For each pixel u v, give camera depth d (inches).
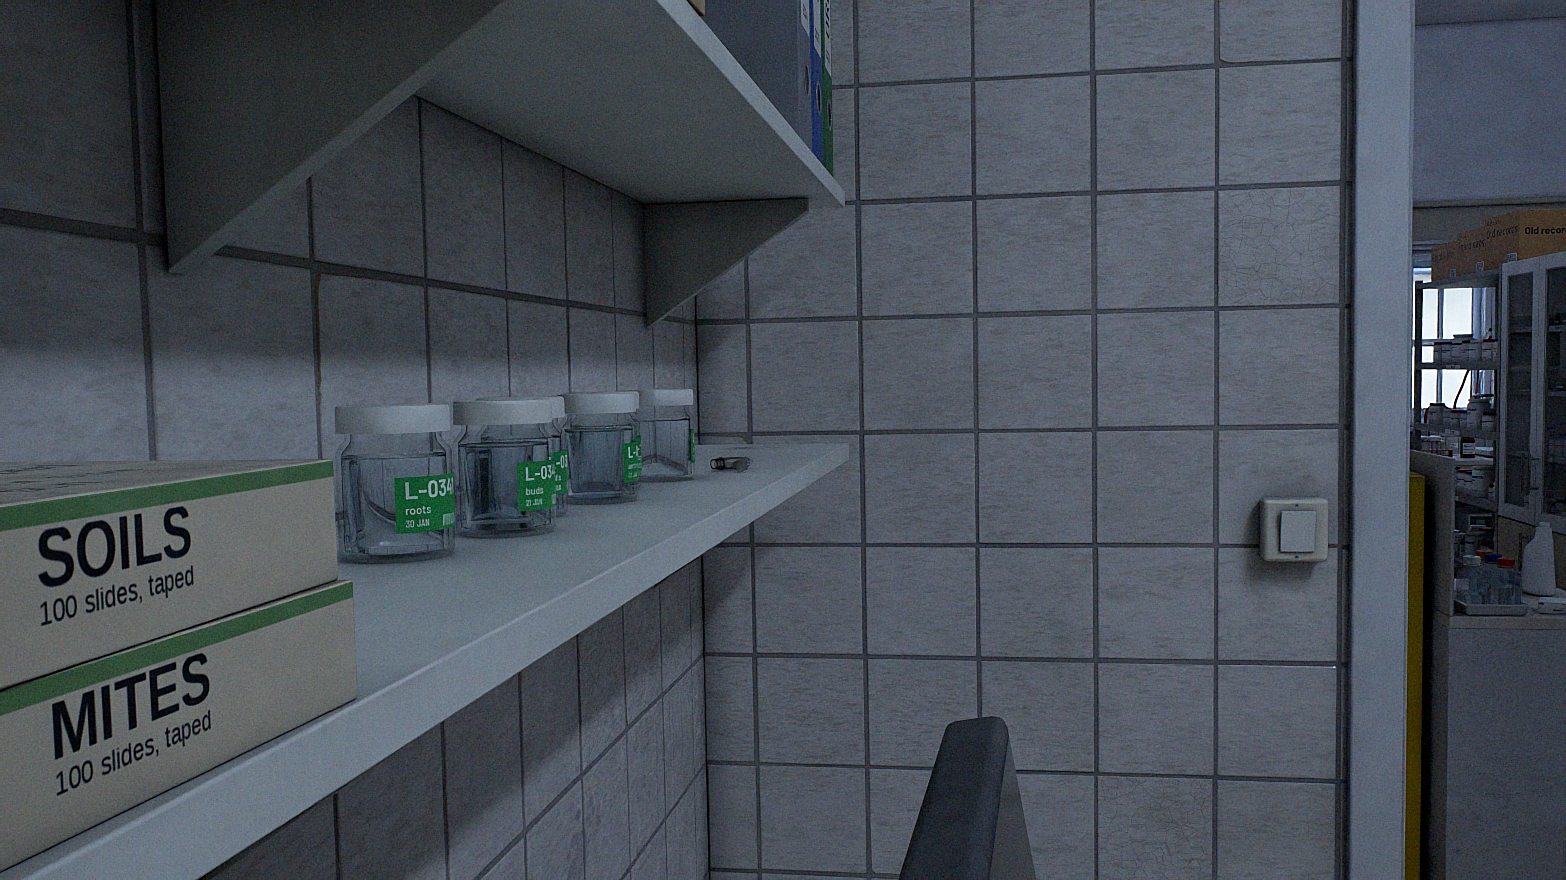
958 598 65.41
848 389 65.60
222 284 25.53
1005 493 64.69
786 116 45.73
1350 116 60.91
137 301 23.00
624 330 53.59
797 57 45.53
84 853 9.35
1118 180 62.80
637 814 54.83
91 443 21.78
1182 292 62.68
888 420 65.39
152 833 10.10
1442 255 265.07
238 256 26.18
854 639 66.43
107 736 9.91
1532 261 214.58
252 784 11.47
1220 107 61.83
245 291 26.32
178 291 24.14
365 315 31.36
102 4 22.15
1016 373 64.20
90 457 21.75
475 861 37.71
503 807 39.91
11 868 8.98
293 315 28.13
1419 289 272.70
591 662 48.78
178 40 23.32
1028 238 63.68
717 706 67.83
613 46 29.28
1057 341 63.78
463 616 18.16
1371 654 61.80
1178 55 61.97
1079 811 65.17
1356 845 62.51
